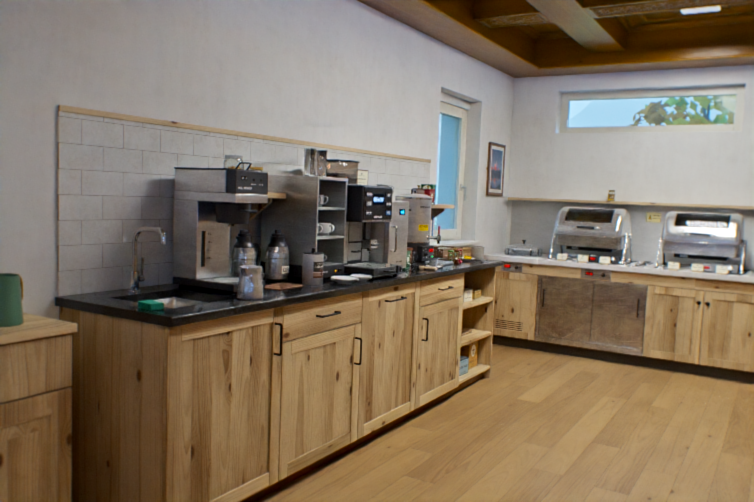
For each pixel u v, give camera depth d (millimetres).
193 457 2556
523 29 6089
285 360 2979
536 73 6561
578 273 5961
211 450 2636
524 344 6312
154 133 3039
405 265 4175
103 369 2579
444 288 4331
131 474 2528
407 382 4007
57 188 2665
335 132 4253
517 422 4198
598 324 5946
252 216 3548
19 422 2158
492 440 3865
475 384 5023
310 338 3127
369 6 4470
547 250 6754
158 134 3058
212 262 3108
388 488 3175
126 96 2909
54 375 2249
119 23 2851
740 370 5415
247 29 3510
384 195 3832
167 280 3169
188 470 2539
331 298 3248
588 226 5917
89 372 2623
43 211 2625
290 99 3851
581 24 5205
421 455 3598
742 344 5347
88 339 2616
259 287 2816
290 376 3031
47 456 2259
